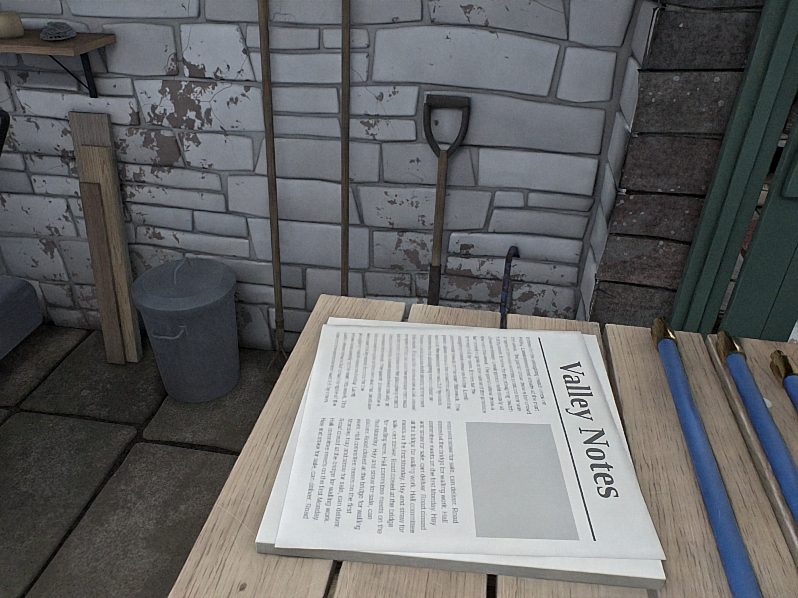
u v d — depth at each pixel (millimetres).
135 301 2047
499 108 1889
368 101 1942
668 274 1822
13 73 2078
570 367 564
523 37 1779
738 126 1540
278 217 2214
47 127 2164
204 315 2065
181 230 2318
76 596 1635
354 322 618
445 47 1823
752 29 1462
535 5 1725
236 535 425
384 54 1861
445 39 1813
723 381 581
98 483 1950
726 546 407
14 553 1736
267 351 2521
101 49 1999
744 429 527
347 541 408
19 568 1698
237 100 2010
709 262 1725
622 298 1889
